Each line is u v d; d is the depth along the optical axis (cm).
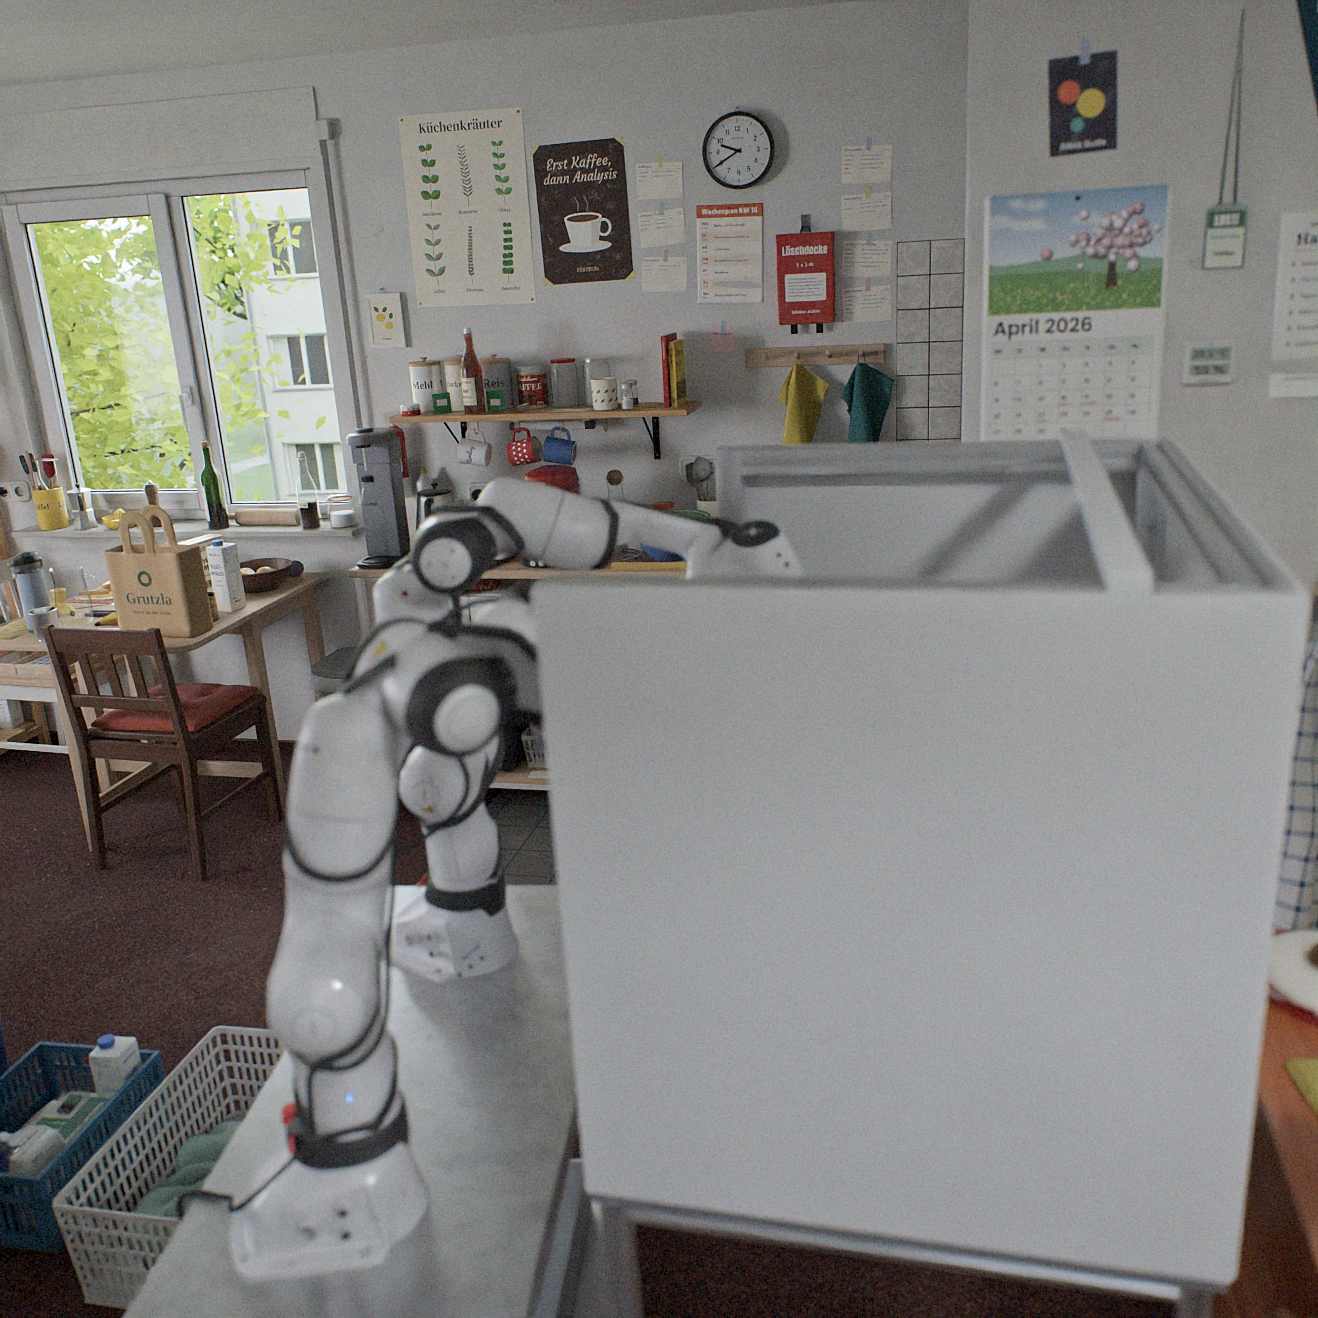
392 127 399.4
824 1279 223.1
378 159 403.7
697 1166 133.2
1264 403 207.1
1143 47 195.2
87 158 425.2
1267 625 101.6
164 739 381.6
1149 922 112.1
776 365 393.9
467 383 397.4
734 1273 225.5
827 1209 130.8
